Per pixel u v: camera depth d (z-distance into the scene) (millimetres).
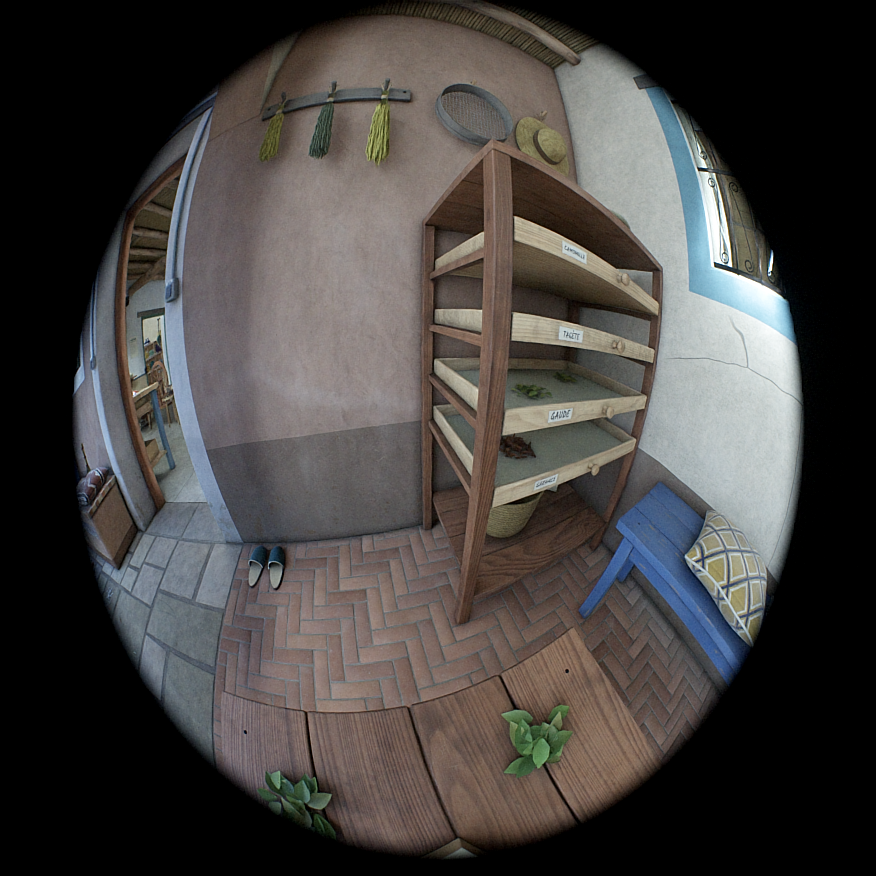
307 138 399
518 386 691
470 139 536
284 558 867
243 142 269
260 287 584
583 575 837
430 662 593
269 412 749
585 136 524
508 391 681
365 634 662
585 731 115
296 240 573
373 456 958
